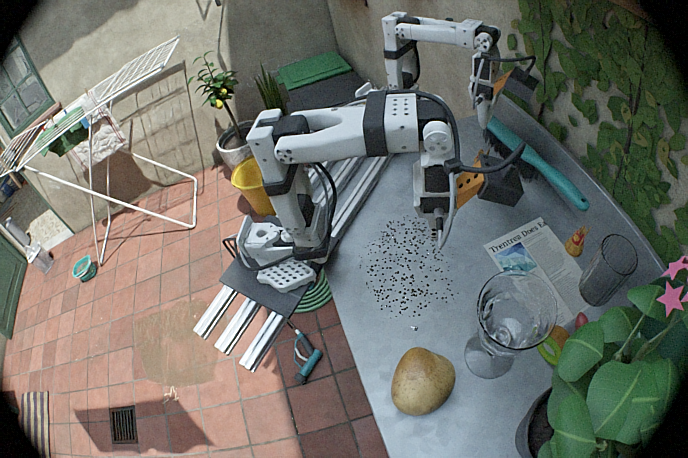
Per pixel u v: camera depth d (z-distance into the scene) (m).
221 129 2.054
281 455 1.026
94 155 1.654
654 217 0.311
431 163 0.285
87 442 1.081
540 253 0.463
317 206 0.437
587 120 0.397
